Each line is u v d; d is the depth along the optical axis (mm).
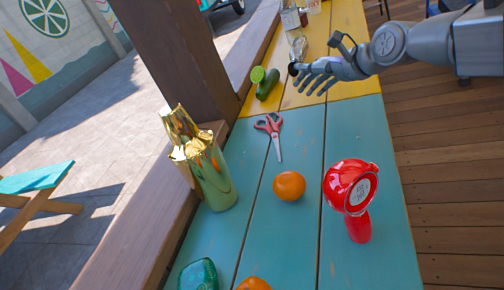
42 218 2741
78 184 3009
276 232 490
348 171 345
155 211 571
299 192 496
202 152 479
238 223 536
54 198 2963
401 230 415
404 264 379
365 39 944
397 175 490
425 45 399
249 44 1189
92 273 503
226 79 822
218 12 7771
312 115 719
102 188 2763
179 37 647
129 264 487
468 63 365
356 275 390
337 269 405
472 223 1304
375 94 692
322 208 495
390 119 2035
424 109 1988
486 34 331
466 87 2004
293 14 1064
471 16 342
